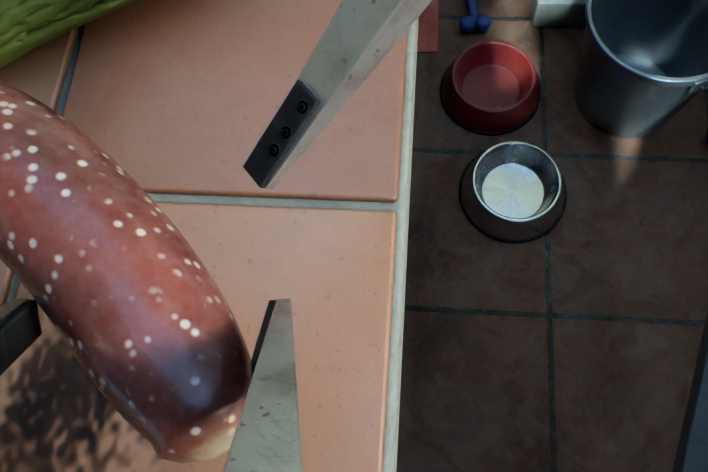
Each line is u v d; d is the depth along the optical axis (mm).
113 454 242
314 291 260
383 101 288
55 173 161
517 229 1141
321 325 255
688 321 1106
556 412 1067
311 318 256
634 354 1092
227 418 151
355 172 276
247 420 116
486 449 1053
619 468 1033
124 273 154
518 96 1264
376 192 273
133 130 289
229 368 154
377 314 255
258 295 260
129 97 295
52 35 294
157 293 153
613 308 1121
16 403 249
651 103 1086
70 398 249
